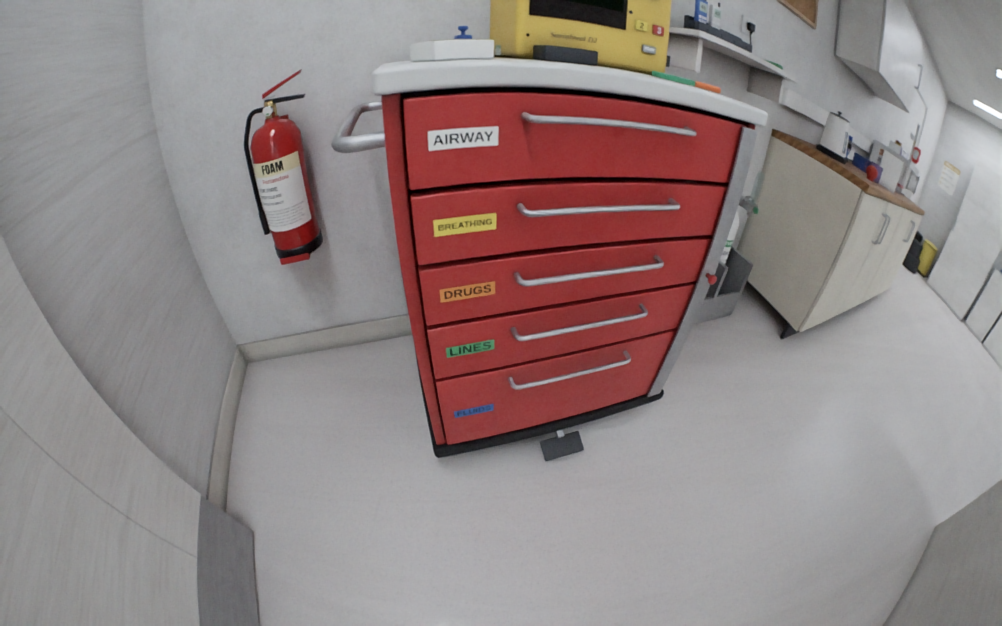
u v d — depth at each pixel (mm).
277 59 657
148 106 525
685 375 1288
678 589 708
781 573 665
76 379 269
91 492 236
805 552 692
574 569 786
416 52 471
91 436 279
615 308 722
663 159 521
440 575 767
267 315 1170
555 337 727
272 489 887
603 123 427
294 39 637
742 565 722
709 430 1099
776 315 1582
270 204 787
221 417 949
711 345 1411
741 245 1621
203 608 384
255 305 1126
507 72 381
